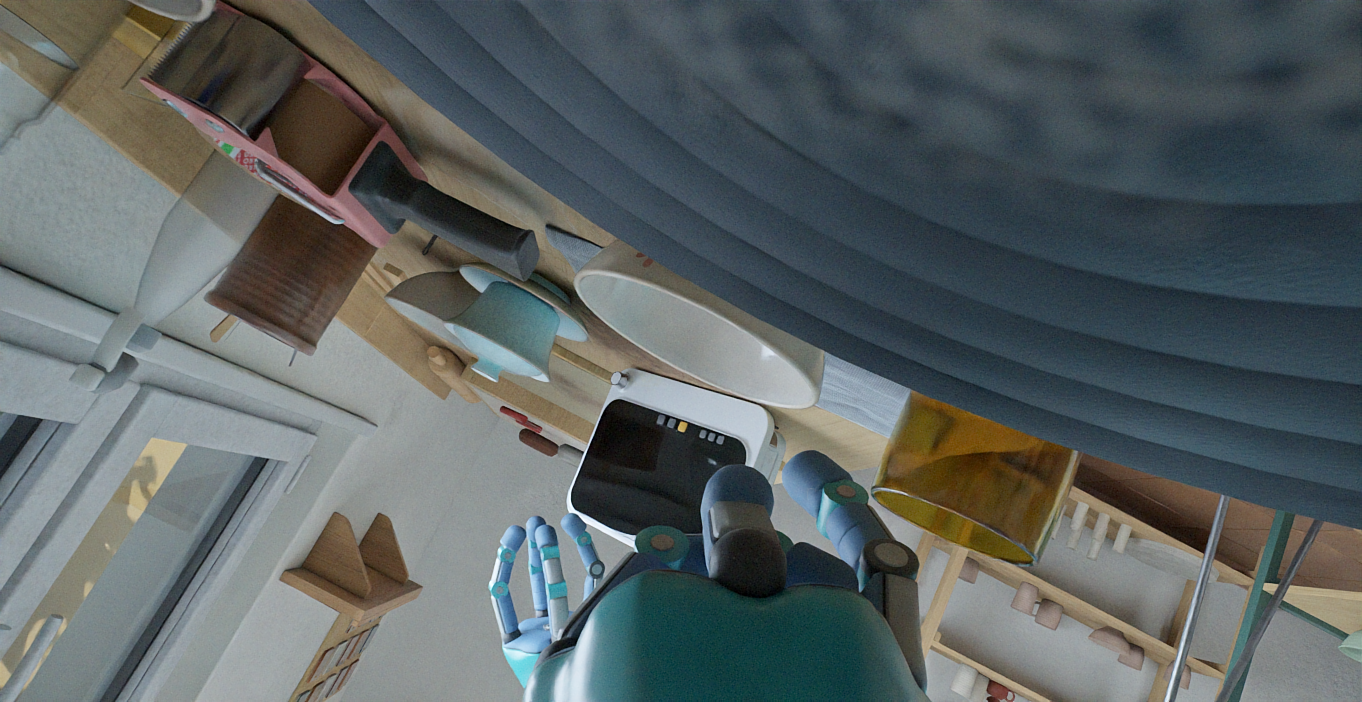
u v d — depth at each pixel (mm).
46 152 599
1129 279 81
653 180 113
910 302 110
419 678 2859
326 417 1338
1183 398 99
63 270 671
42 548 923
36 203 613
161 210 747
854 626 146
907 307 112
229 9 430
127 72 597
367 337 1307
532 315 649
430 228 491
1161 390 99
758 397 425
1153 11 52
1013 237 84
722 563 155
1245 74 54
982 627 3114
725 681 136
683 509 712
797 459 248
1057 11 56
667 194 116
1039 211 78
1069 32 57
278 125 457
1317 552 2768
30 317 639
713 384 440
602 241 505
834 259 109
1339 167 57
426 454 2227
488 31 97
